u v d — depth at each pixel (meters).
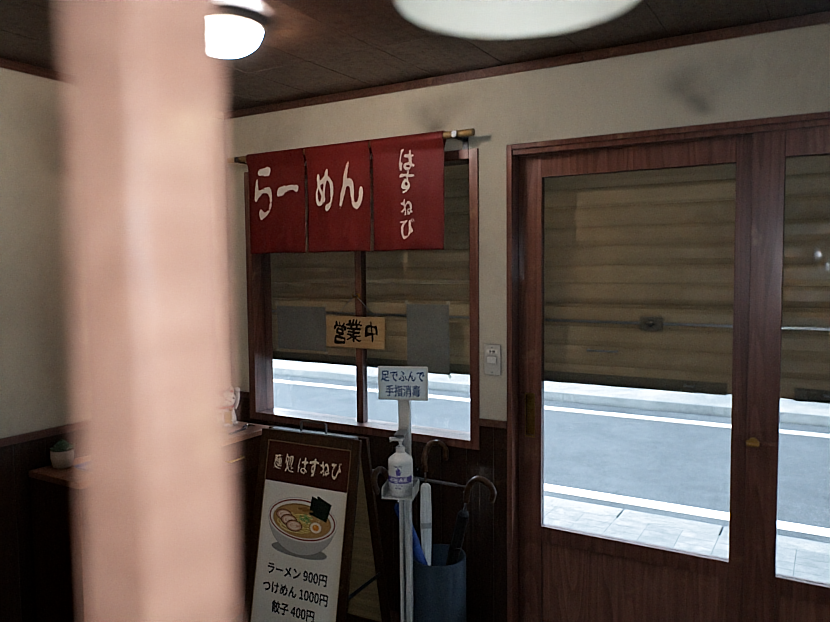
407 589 2.500
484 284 2.748
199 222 0.312
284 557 2.700
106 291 0.299
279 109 3.218
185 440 0.308
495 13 0.835
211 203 0.318
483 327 2.761
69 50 0.302
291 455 2.748
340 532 2.601
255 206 3.230
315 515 2.661
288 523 2.713
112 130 0.290
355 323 3.104
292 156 3.089
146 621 0.298
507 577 2.769
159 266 0.294
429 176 2.754
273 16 2.111
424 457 2.819
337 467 2.644
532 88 2.599
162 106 0.294
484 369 2.762
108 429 0.304
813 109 2.145
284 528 2.718
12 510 2.571
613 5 0.775
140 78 0.284
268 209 3.191
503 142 2.671
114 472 0.303
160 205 0.294
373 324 3.055
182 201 0.304
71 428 2.757
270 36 2.293
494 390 2.753
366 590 2.853
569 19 0.822
